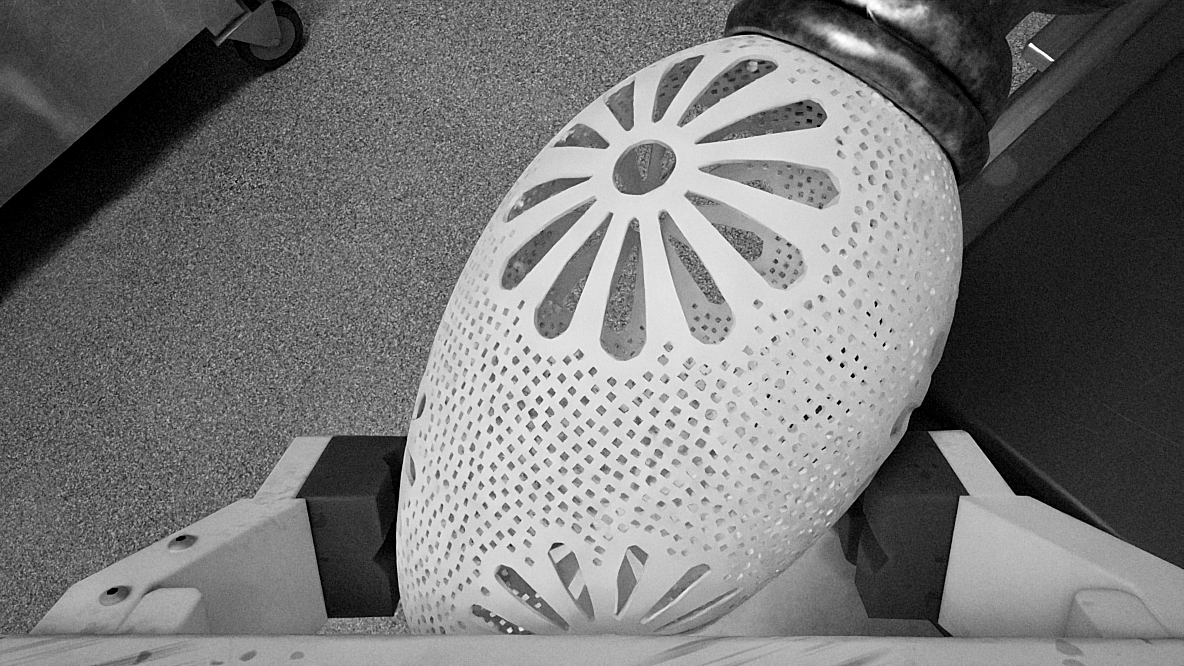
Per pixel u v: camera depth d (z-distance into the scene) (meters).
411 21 1.531
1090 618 0.075
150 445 1.410
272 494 0.099
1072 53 0.268
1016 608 0.091
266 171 1.510
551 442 0.081
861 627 0.324
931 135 0.088
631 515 0.081
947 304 0.087
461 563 0.089
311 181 1.484
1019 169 0.253
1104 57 0.265
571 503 0.082
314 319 1.408
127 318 1.488
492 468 0.085
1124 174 0.230
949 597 0.100
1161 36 0.254
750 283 0.076
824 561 0.333
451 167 1.431
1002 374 0.219
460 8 1.515
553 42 1.455
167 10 1.302
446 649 0.064
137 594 0.082
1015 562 0.090
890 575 0.100
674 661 0.062
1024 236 0.232
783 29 0.087
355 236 1.435
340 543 0.101
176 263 1.497
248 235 1.481
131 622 0.078
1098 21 0.271
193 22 1.344
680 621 0.091
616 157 0.083
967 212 0.252
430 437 0.092
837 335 0.078
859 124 0.082
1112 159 0.233
